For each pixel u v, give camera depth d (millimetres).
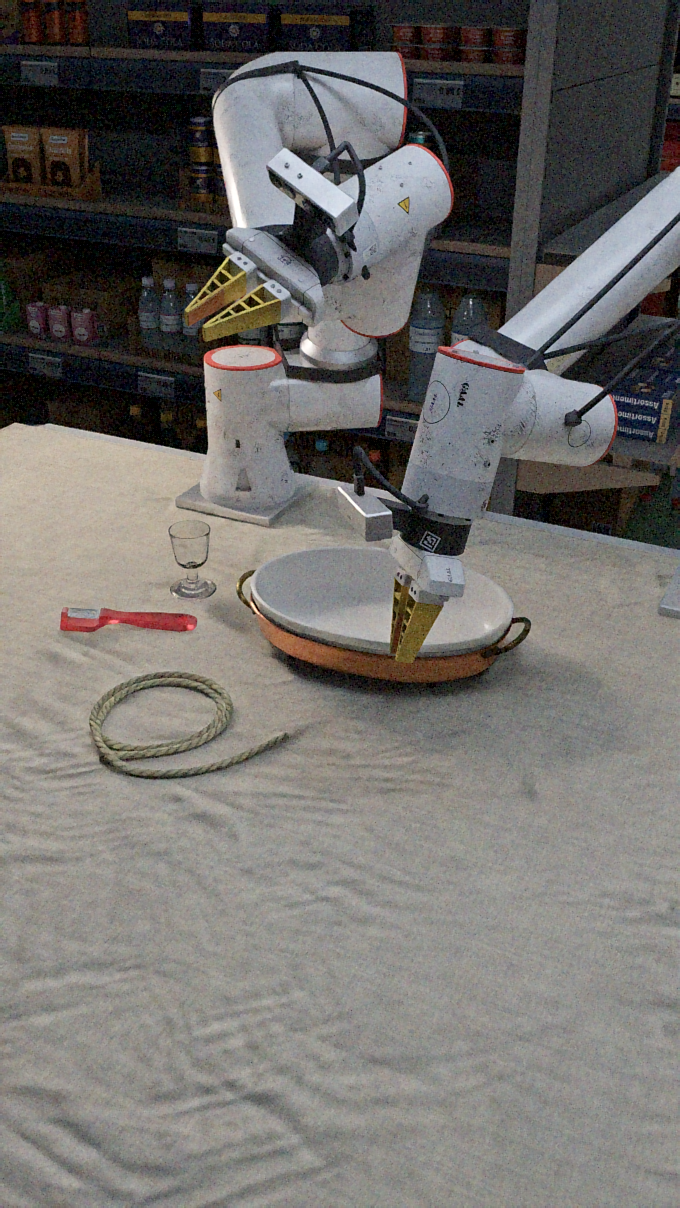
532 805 1118
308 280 985
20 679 1306
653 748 1201
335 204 943
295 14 2637
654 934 968
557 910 993
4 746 1194
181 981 919
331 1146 790
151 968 931
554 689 1298
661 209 1109
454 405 959
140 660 1345
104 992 909
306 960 940
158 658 1349
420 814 1105
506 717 1249
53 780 1145
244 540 1627
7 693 1281
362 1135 798
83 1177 768
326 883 1020
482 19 2817
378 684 1304
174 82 2773
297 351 2981
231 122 1296
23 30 3070
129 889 1011
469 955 947
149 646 1372
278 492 1698
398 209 1029
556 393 1004
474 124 2944
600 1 2505
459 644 1242
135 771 1148
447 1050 863
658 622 1433
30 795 1124
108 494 1765
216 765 1157
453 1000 905
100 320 3309
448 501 982
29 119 3546
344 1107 818
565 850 1061
